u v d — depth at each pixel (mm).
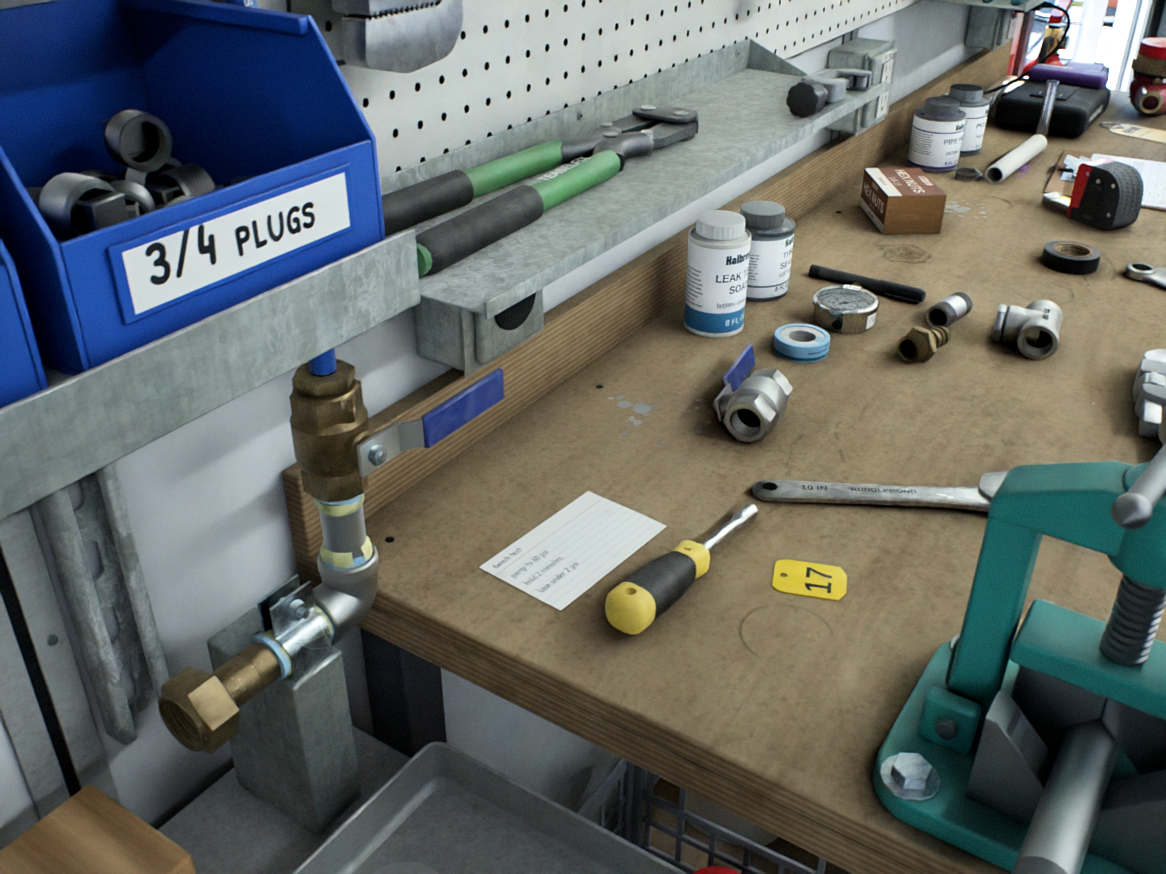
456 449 917
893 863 601
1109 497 519
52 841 599
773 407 928
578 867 711
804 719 665
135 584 666
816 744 648
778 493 862
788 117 983
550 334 989
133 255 395
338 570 687
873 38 1511
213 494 729
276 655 656
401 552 807
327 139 498
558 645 721
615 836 688
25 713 649
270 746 715
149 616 683
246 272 442
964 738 611
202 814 747
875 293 1215
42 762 670
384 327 825
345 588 694
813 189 1431
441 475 896
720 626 738
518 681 722
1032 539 554
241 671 640
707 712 670
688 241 1101
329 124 493
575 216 760
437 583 776
